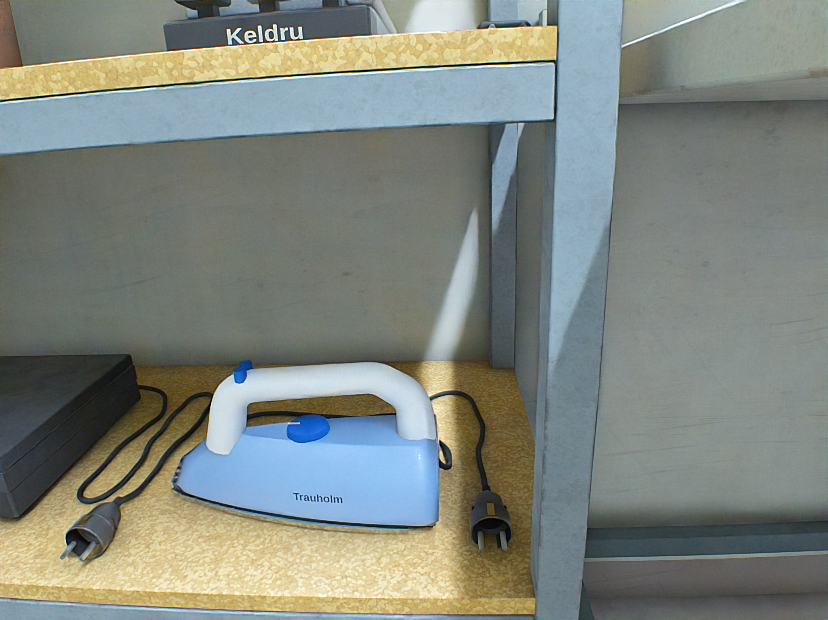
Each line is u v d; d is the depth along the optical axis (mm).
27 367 700
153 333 870
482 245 792
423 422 501
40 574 460
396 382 494
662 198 755
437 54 296
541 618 423
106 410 671
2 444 520
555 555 401
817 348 814
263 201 789
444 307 827
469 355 851
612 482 913
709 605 966
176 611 445
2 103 315
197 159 774
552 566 405
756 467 889
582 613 744
